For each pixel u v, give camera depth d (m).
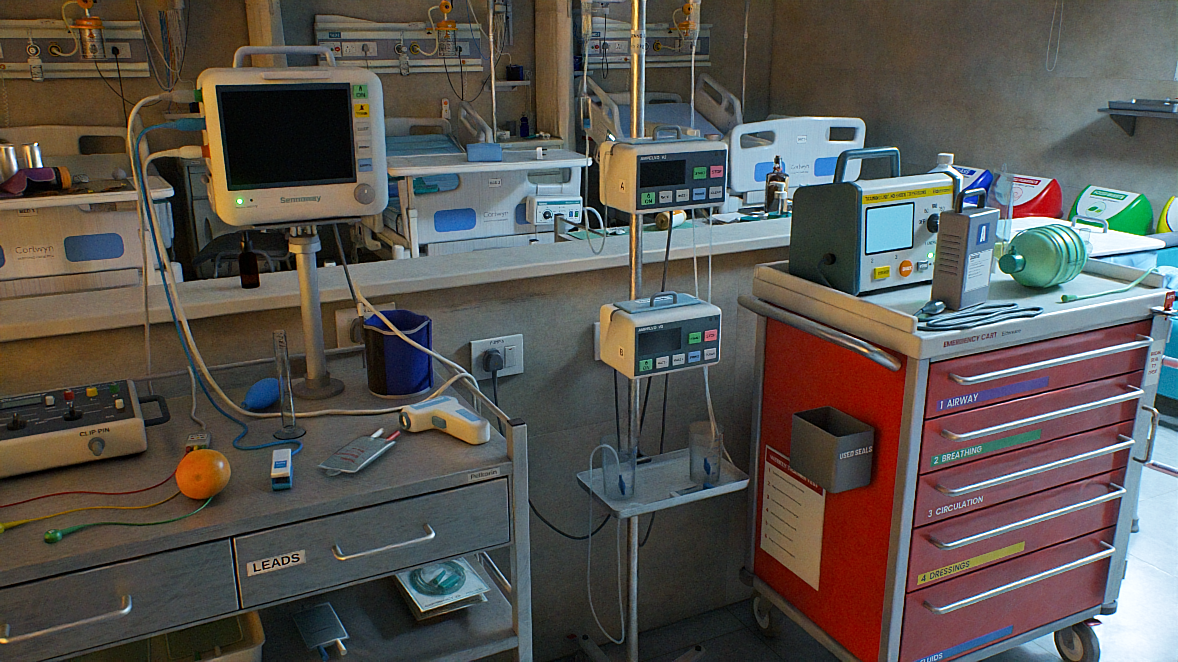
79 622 1.153
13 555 1.165
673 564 2.403
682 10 7.055
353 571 1.340
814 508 2.080
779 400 2.147
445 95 6.578
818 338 1.994
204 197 5.602
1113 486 2.099
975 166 6.030
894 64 6.521
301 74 1.458
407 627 1.521
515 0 6.622
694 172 1.581
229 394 1.679
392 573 1.371
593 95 6.906
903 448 1.803
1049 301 1.935
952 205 2.039
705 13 7.315
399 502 1.344
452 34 6.424
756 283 2.133
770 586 2.285
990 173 5.672
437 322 1.940
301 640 1.491
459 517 1.394
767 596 2.281
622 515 1.659
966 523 1.921
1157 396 3.974
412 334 1.629
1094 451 1.990
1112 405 2.034
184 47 5.789
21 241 3.773
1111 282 2.077
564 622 2.296
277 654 1.458
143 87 5.748
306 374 1.687
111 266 3.939
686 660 2.159
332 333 1.848
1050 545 2.079
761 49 7.628
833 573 2.060
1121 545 2.159
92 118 5.674
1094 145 5.296
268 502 1.289
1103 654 2.337
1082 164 5.375
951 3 6.029
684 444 2.316
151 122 5.817
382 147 1.557
